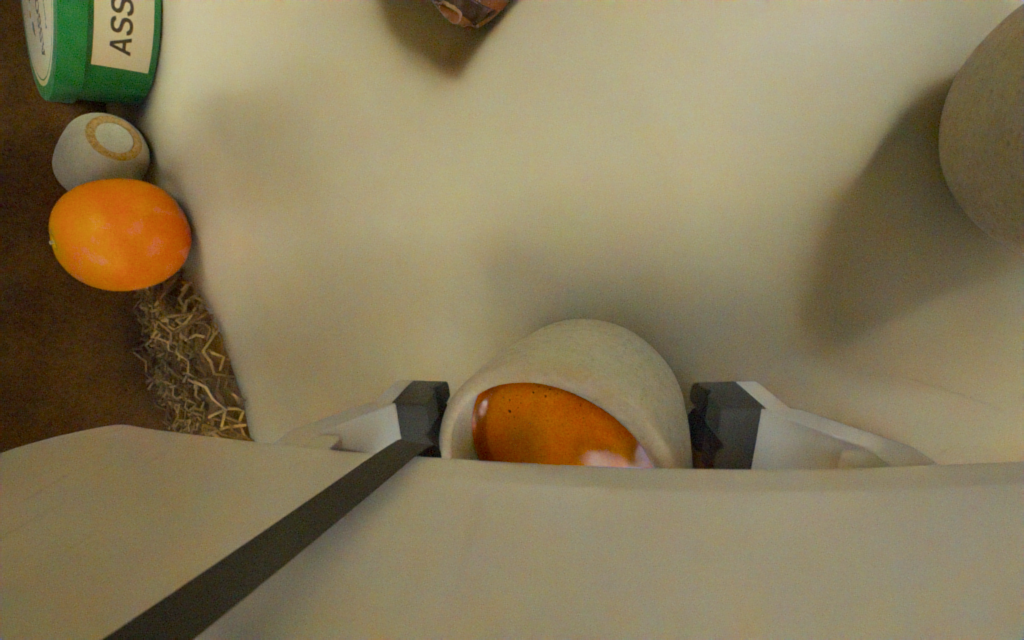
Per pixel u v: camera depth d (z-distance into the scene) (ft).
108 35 0.605
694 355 0.355
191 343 0.853
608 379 0.220
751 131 0.283
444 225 0.458
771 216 0.293
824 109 0.254
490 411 0.318
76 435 0.184
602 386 0.213
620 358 0.251
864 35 0.227
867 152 0.247
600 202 0.360
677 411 0.245
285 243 0.634
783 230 0.291
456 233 0.453
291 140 0.556
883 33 0.220
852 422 0.299
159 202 0.698
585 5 0.314
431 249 0.478
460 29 0.378
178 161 0.767
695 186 0.315
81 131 0.675
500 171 0.402
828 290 0.285
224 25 0.570
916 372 0.265
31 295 0.844
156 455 0.167
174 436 0.190
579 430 0.280
